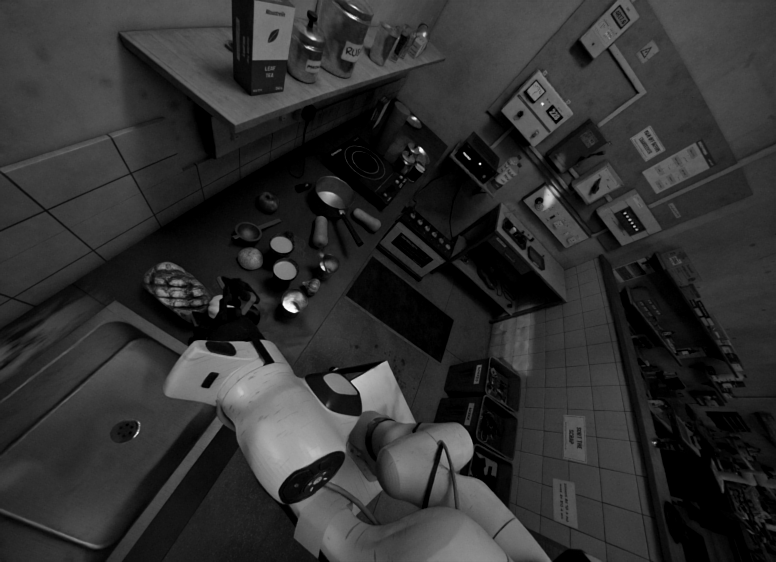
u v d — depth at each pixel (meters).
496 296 2.244
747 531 2.702
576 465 1.174
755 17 0.835
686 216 1.416
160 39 0.323
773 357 1.836
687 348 2.069
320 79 0.498
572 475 1.160
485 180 1.555
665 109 1.128
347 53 0.496
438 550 0.191
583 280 1.889
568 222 1.757
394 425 0.609
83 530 0.431
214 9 0.375
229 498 1.001
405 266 2.098
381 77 0.673
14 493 0.403
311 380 0.286
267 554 0.987
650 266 1.762
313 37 0.396
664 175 1.322
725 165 1.171
